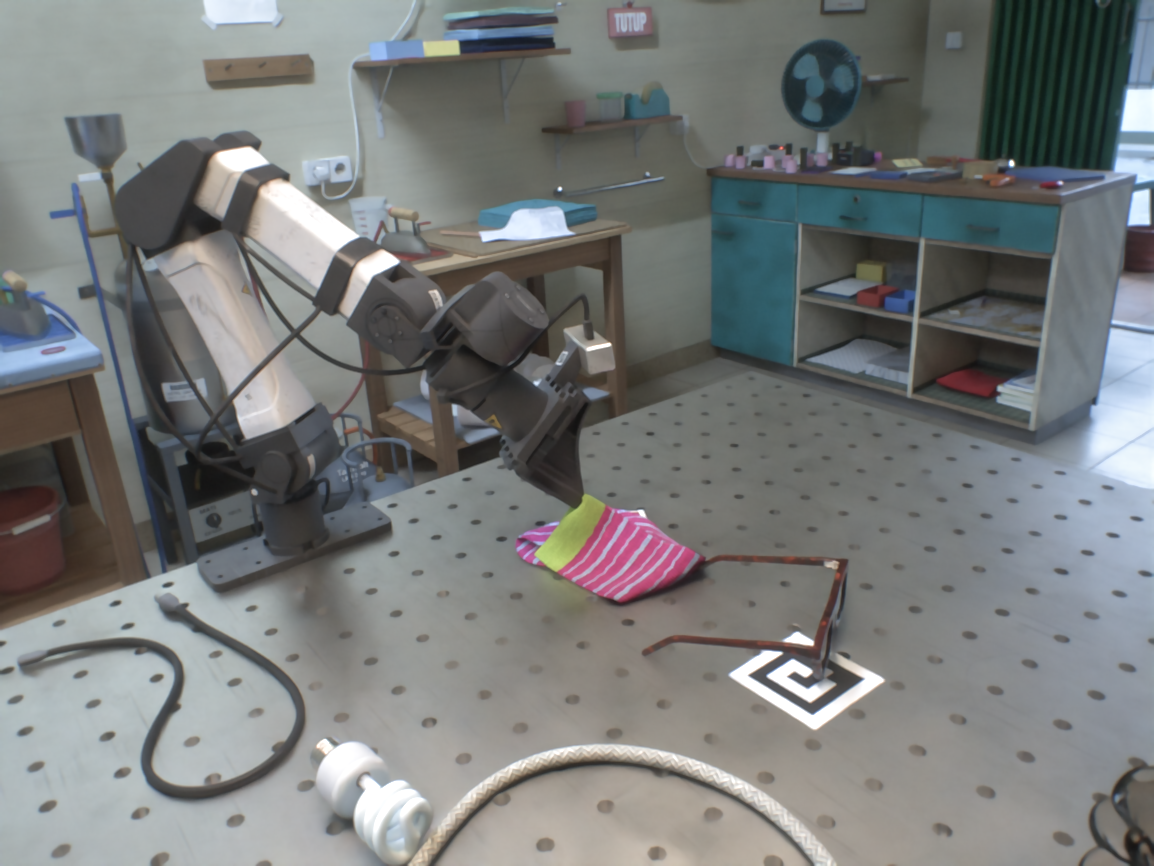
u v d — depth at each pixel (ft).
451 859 1.972
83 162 8.149
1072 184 9.757
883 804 2.042
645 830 2.013
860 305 11.706
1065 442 10.523
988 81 14.794
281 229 2.737
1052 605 2.699
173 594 3.047
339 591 3.002
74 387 6.558
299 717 2.396
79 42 7.894
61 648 2.744
